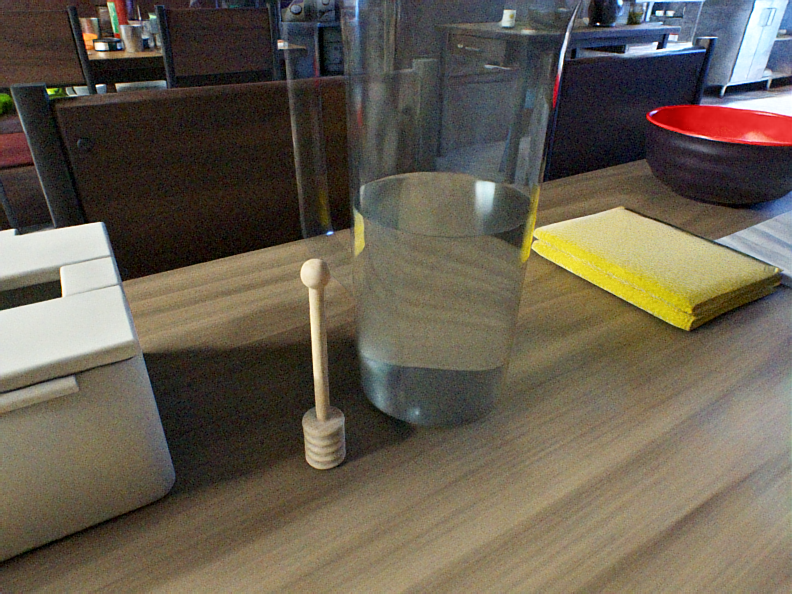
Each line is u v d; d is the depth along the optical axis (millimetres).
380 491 253
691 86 802
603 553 227
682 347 355
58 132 411
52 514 220
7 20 1386
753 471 265
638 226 469
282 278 432
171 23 1568
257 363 336
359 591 211
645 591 213
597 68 656
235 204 501
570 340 361
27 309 219
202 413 297
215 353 345
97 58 1579
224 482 257
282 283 425
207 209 491
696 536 234
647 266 400
